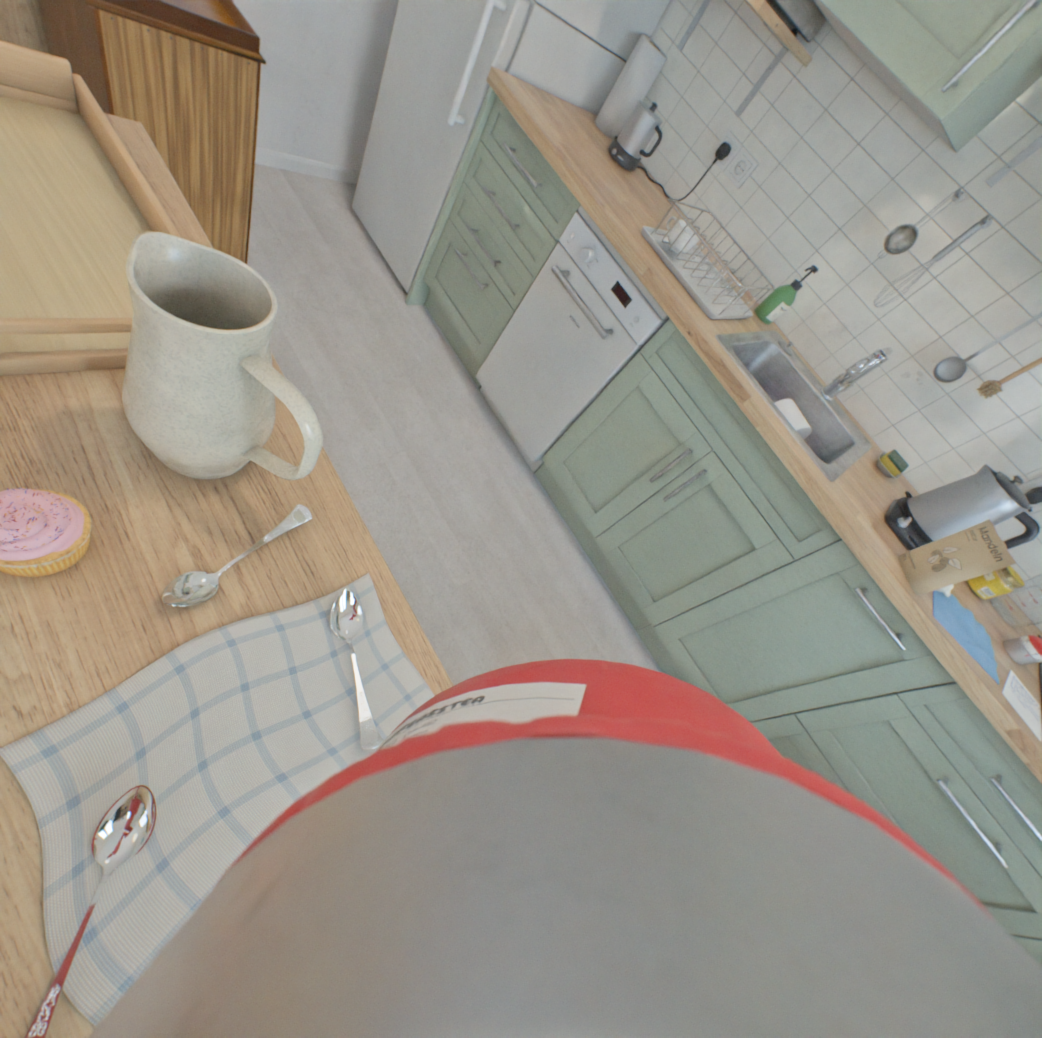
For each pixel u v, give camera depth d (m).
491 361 1.899
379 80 2.126
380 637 0.468
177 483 0.446
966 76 1.057
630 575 1.730
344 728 0.414
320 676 0.425
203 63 1.181
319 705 0.413
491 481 1.892
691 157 1.750
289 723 0.396
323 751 0.397
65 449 0.415
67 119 0.581
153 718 0.356
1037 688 1.214
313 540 0.484
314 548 0.480
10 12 1.232
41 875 0.300
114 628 0.372
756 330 1.545
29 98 0.565
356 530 0.513
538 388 1.768
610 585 1.896
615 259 1.434
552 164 1.448
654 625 1.798
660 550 1.620
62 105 0.582
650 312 1.387
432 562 1.581
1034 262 1.274
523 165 1.575
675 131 1.763
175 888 0.322
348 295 2.007
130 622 0.378
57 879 0.301
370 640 0.462
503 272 1.759
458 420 1.967
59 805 0.315
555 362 1.681
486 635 1.548
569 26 1.548
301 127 2.116
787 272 1.641
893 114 1.376
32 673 0.339
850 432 1.504
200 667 0.384
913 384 1.495
